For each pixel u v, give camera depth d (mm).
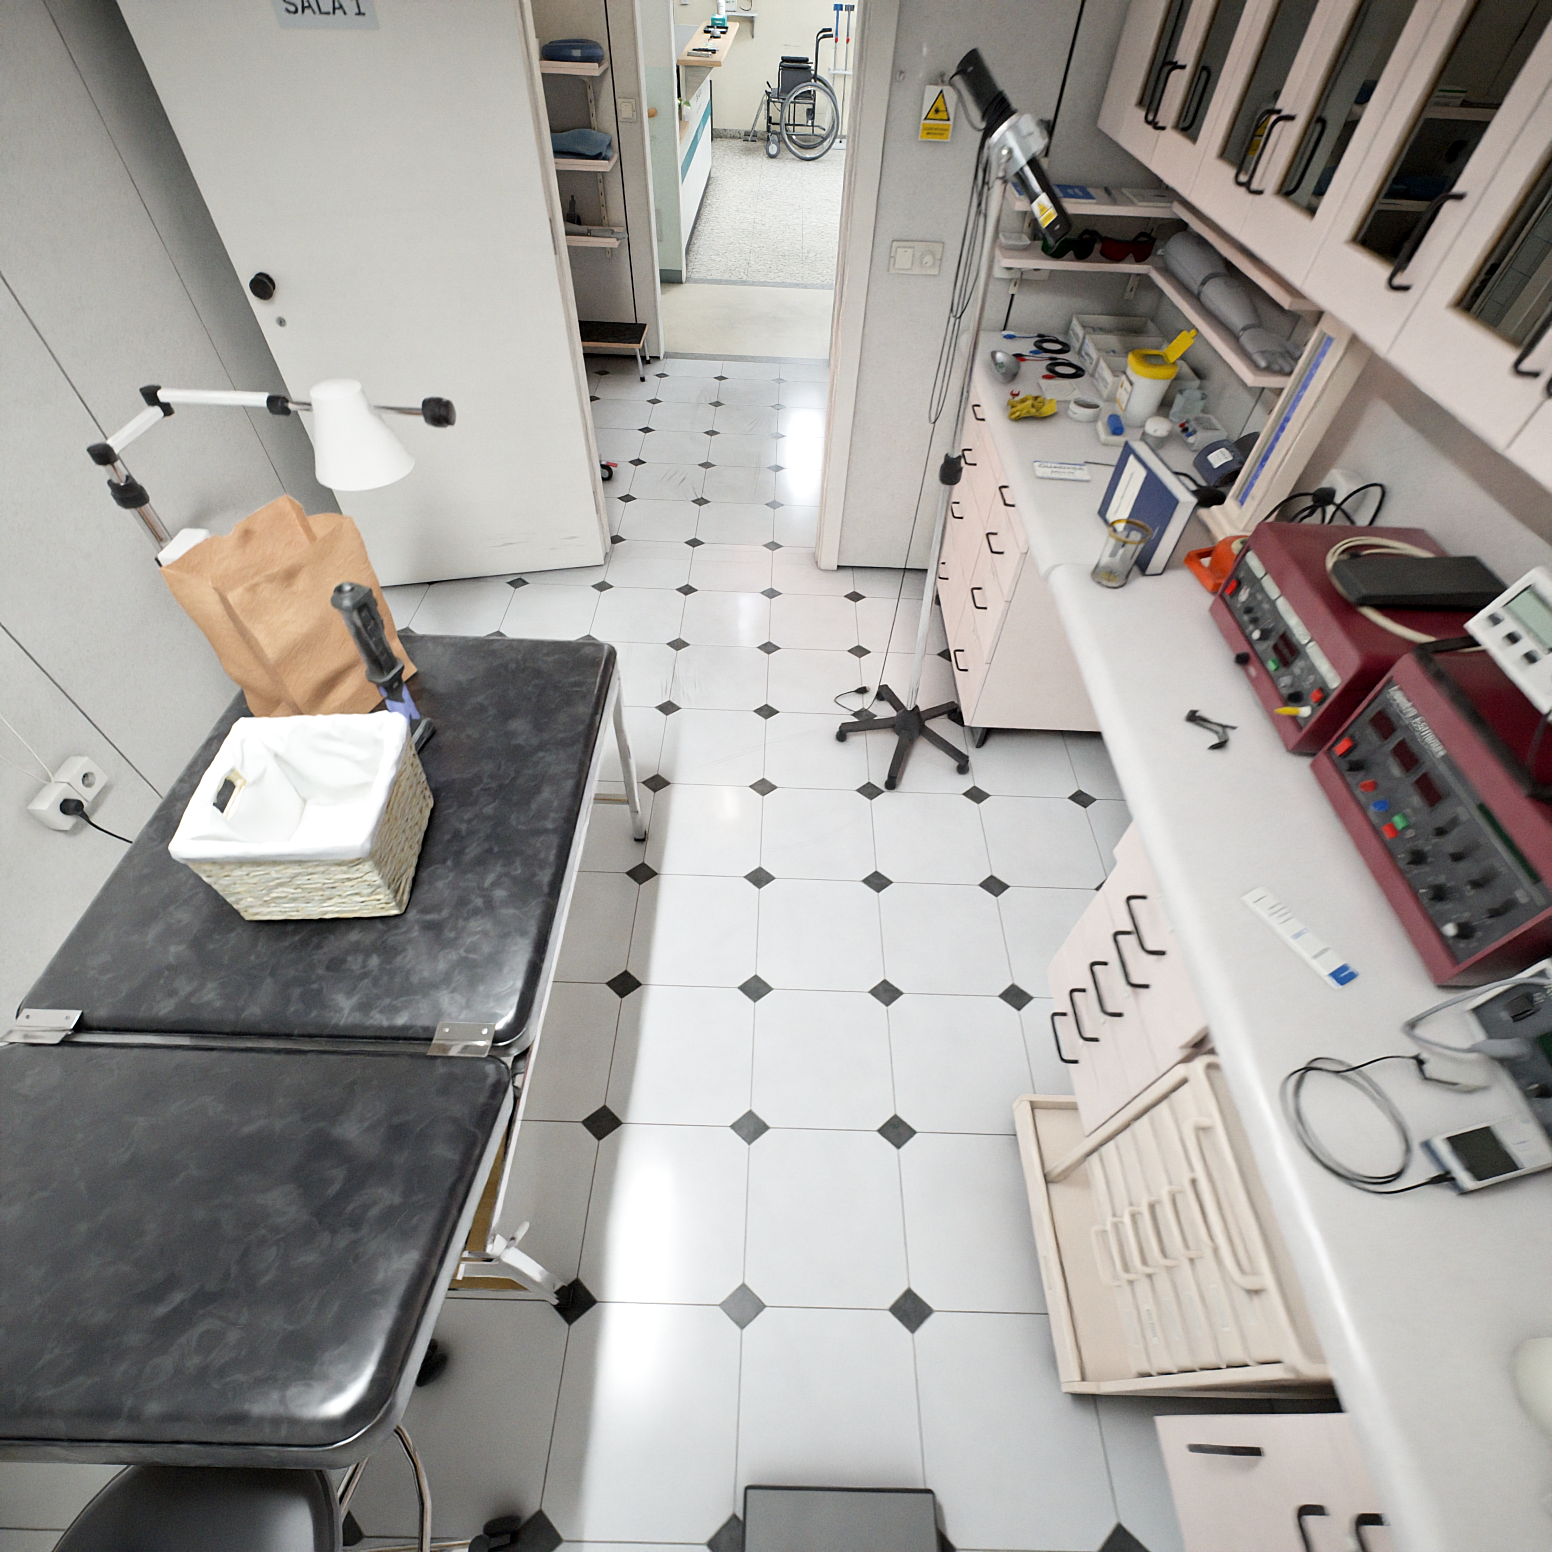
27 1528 1260
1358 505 1520
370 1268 822
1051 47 1929
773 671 2698
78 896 1852
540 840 1323
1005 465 1906
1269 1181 858
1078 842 2255
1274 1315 880
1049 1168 1582
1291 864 1108
